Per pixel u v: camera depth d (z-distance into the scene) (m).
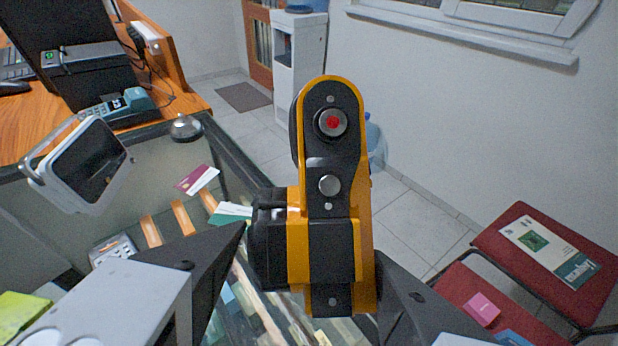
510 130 1.212
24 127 0.647
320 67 2.019
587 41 0.917
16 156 0.563
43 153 0.573
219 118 2.513
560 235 1.034
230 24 2.999
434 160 1.603
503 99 1.185
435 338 0.072
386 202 1.742
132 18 1.028
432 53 1.354
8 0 0.627
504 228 1.047
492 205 1.425
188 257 0.085
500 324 0.783
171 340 0.062
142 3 2.415
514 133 1.204
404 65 1.508
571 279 0.892
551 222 1.082
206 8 2.756
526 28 1.065
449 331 0.075
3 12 0.633
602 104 0.949
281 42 1.982
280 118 2.338
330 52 1.950
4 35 1.214
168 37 0.703
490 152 1.322
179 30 2.721
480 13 1.166
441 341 0.064
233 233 0.112
